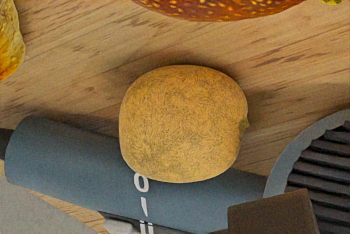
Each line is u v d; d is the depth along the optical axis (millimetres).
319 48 328
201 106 331
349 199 324
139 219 390
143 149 335
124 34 350
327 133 327
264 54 339
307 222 52
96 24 349
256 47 337
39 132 404
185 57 354
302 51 332
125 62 368
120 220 399
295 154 330
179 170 334
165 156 332
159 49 353
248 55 342
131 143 337
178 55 354
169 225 384
